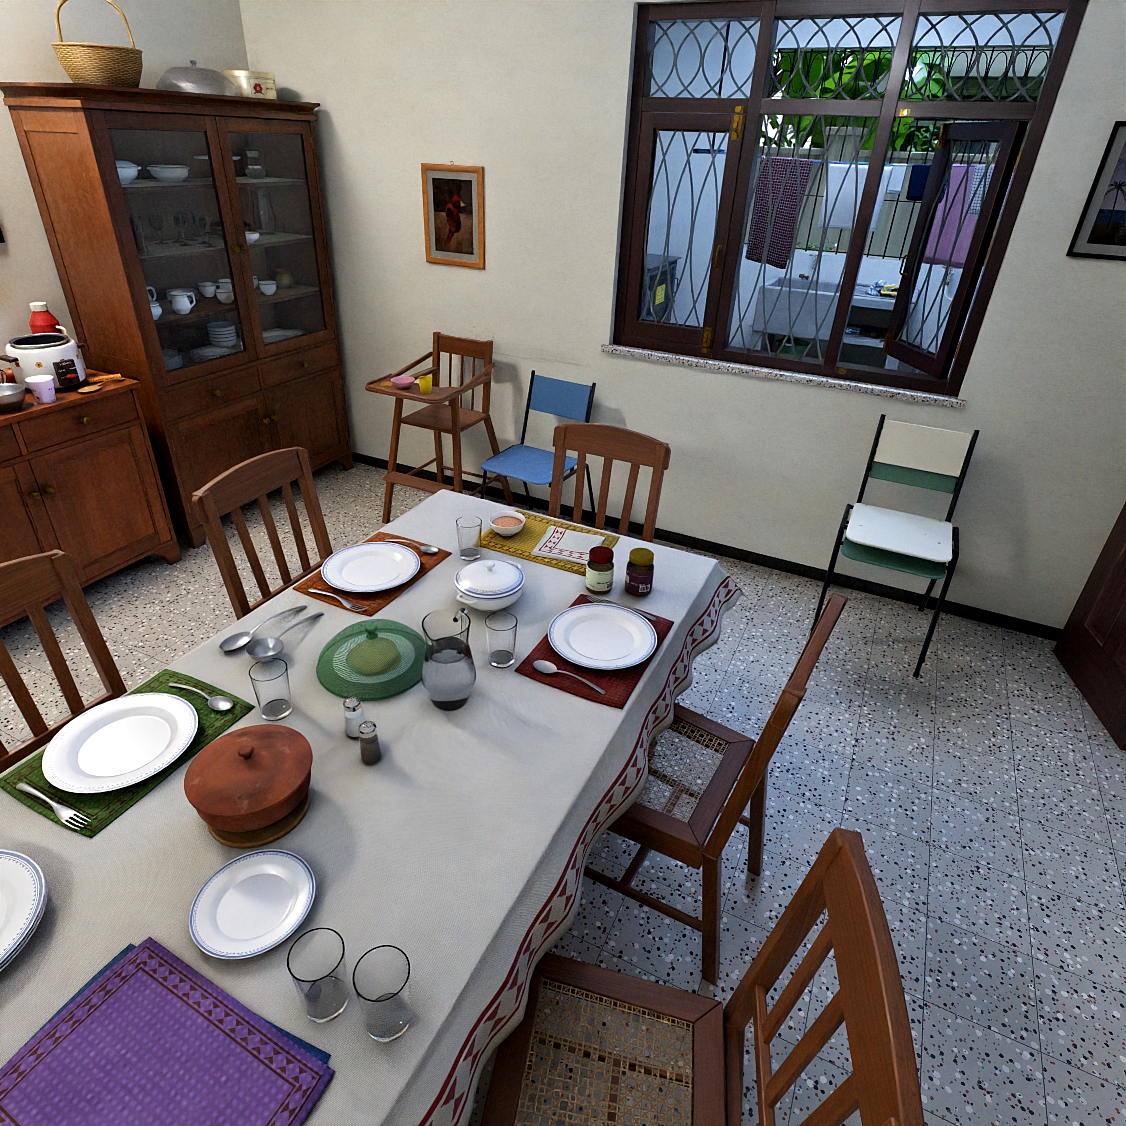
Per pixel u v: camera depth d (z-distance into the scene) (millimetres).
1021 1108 1544
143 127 2751
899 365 5947
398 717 1454
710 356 3219
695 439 3379
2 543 2651
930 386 2876
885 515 2859
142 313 2933
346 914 1084
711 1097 1151
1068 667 2844
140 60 2785
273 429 3723
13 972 993
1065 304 2530
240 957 1005
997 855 2102
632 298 3261
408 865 1161
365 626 1691
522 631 1723
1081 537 2832
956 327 2768
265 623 1715
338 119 3475
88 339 3117
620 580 1940
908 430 2837
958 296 2739
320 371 3920
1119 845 2148
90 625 1663
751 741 1846
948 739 2513
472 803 1273
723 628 3045
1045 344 2608
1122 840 2164
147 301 2940
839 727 2546
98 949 1025
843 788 2303
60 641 2813
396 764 1346
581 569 1977
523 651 1656
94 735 1371
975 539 3014
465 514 2247
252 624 1710
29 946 1025
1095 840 2160
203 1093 872
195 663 1578
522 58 2977
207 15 3316
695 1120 1123
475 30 3011
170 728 1393
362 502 3964
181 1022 941
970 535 3016
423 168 3372
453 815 1249
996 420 2785
